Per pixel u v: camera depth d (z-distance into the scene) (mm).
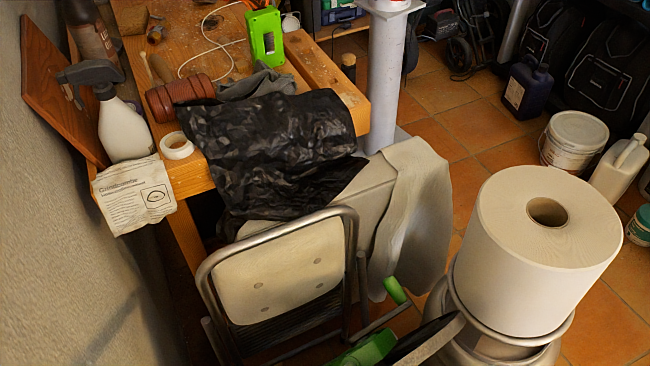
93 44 1002
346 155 937
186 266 1688
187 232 1121
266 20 949
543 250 696
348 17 2485
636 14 1668
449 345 975
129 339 810
